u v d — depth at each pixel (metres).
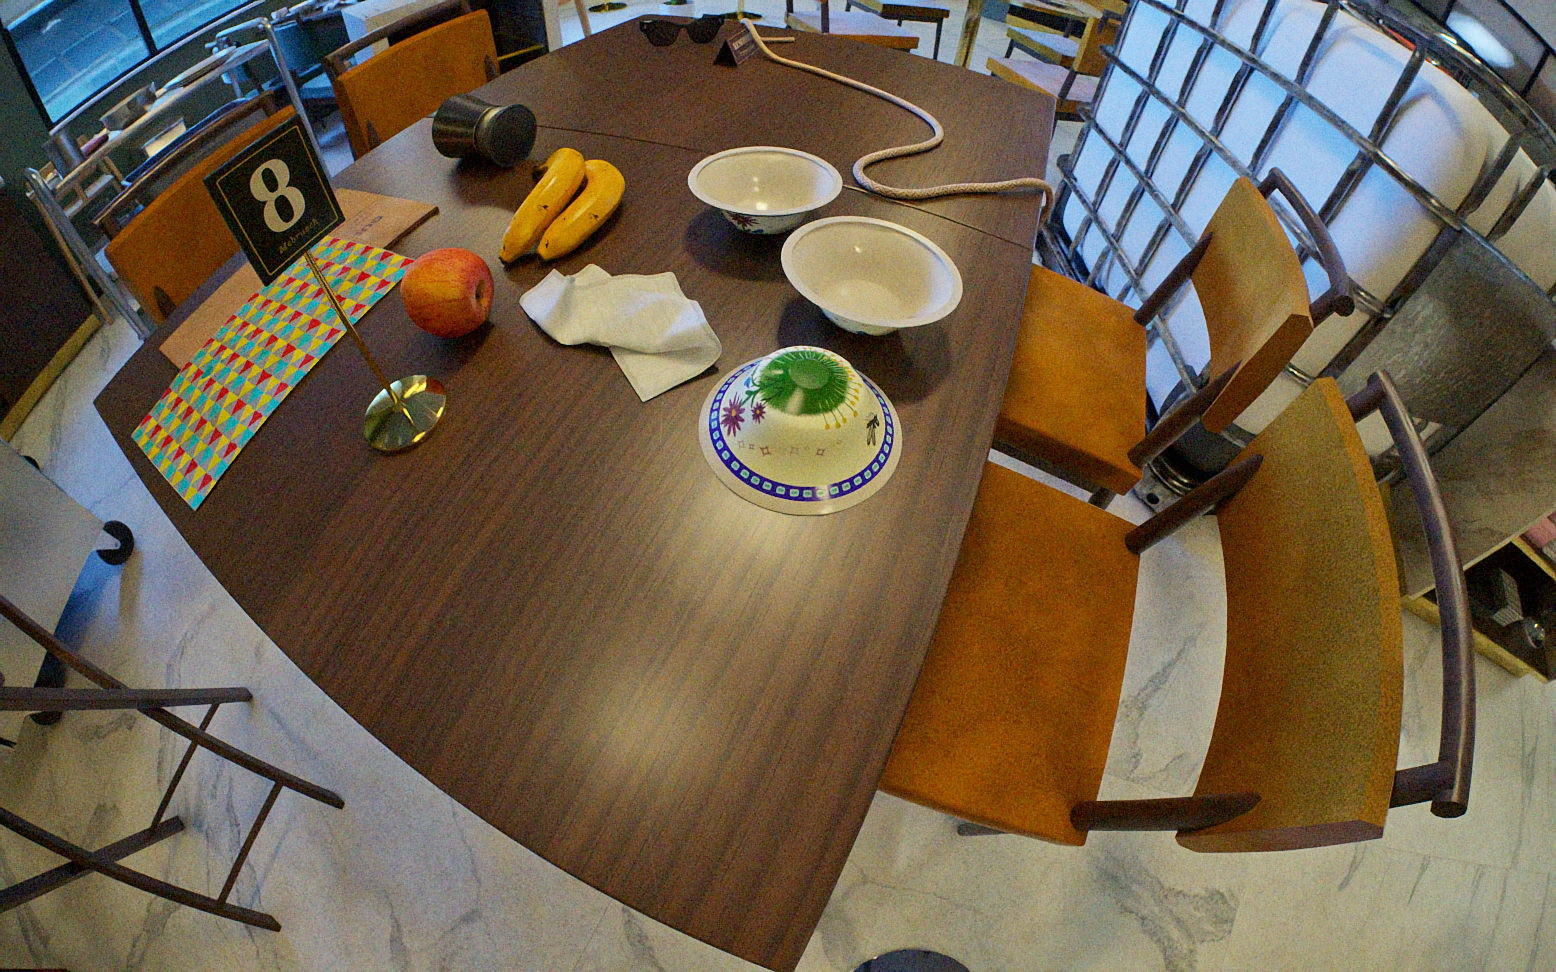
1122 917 0.752
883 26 1.869
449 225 0.481
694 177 0.442
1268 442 0.446
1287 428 0.421
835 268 0.424
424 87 0.879
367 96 0.758
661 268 0.446
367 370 0.376
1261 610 0.405
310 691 0.887
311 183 0.212
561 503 0.327
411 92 0.856
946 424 0.375
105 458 1.114
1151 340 1.207
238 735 0.805
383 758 0.845
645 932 0.742
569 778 0.245
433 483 0.328
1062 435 0.736
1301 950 0.644
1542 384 0.622
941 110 0.689
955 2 4.450
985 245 0.498
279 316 0.403
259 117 1.142
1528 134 0.257
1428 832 0.725
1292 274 0.483
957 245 0.493
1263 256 0.563
